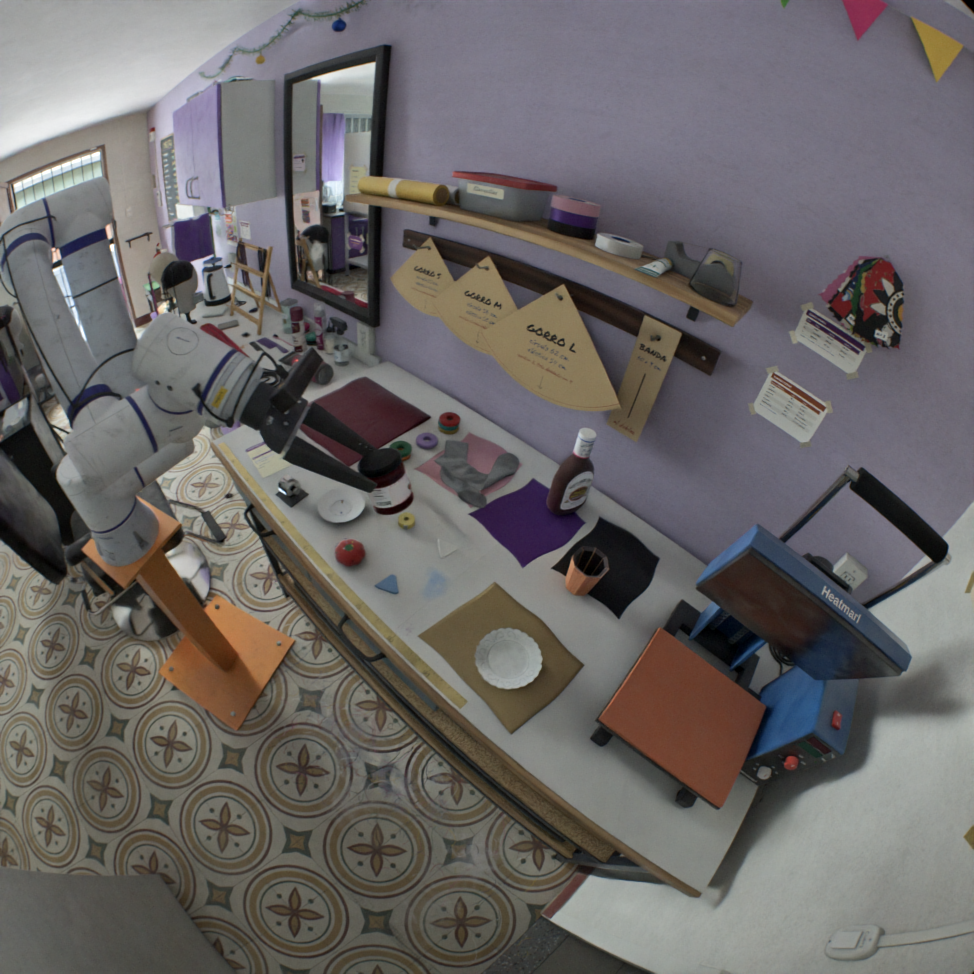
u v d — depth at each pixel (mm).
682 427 905
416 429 1270
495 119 779
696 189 602
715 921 395
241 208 1809
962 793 151
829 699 478
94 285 594
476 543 995
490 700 736
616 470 1106
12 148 1249
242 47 1062
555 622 865
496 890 1031
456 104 810
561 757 664
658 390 871
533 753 668
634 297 830
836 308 519
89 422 449
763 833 509
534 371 1052
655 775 634
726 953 299
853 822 317
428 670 769
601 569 880
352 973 750
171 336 434
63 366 437
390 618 840
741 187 538
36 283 417
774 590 438
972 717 211
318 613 1515
